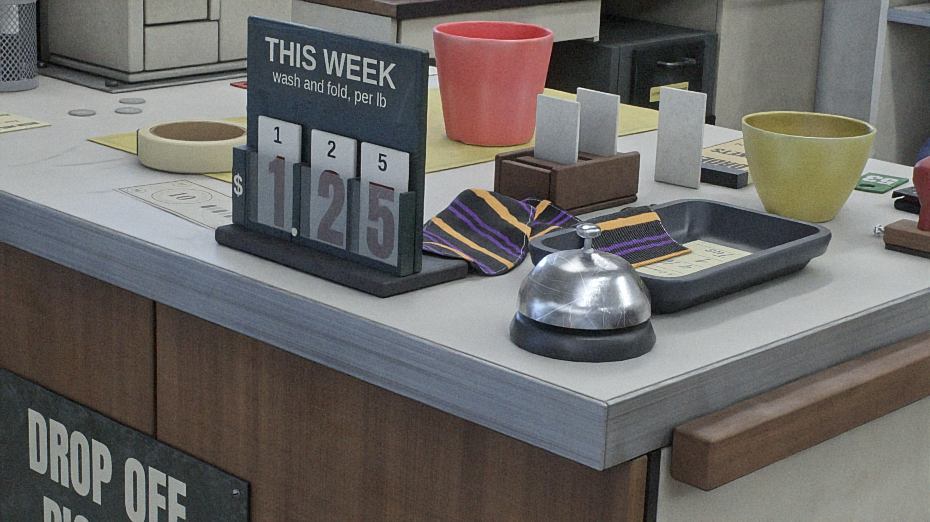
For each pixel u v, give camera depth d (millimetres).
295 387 1207
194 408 1290
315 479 1209
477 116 1566
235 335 1242
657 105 4418
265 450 1241
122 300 1330
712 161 1512
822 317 1144
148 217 1310
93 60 1806
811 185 1347
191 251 1229
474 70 1549
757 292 1191
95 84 1770
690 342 1084
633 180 1405
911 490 1262
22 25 1726
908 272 1253
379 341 1095
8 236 1367
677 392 1025
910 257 1291
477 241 1274
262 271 1190
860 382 1116
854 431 1185
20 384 1442
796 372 1114
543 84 1587
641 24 4648
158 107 1693
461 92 1564
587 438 990
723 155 1536
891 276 1241
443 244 1261
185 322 1280
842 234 1345
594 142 1410
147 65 1782
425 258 1192
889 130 4404
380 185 1156
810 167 1339
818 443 1097
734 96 4705
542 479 1061
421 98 1126
